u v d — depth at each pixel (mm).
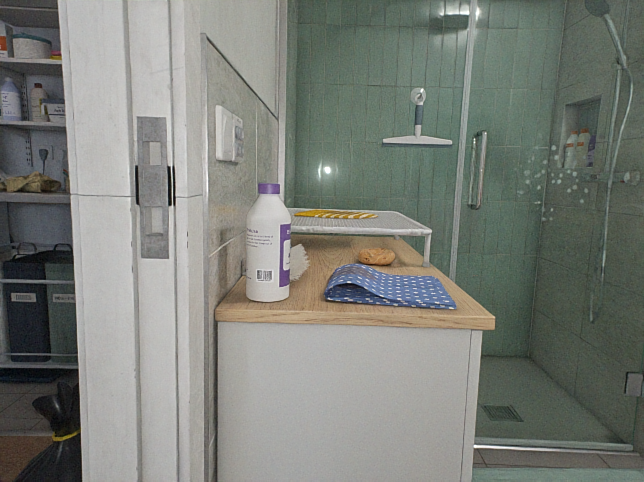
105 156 500
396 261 1123
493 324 697
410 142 1548
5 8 2135
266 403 726
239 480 746
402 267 1051
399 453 738
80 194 507
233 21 825
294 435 734
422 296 762
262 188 728
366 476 744
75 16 480
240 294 778
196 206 565
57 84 2449
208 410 686
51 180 2210
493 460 1670
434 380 720
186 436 570
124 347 532
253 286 735
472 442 735
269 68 1346
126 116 494
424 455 738
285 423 731
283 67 1544
